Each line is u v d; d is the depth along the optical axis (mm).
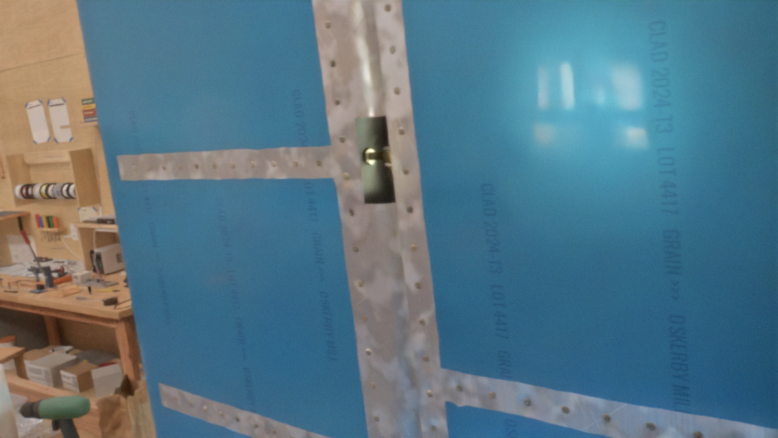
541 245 493
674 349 450
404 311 589
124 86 779
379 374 617
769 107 395
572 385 499
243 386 752
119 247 4519
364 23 552
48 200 5114
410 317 580
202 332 781
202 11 670
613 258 463
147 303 844
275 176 651
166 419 872
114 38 773
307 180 625
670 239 439
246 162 674
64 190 4705
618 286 465
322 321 651
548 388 511
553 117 469
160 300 823
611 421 486
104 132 826
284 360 698
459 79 507
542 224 489
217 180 708
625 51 434
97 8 782
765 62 392
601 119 450
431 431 590
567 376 500
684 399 453
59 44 4631
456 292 545
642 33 426
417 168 545
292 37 602
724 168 414
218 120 688
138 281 846
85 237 4548
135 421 1707
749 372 426
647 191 442
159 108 746
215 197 715
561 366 501
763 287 413
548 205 484
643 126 436
